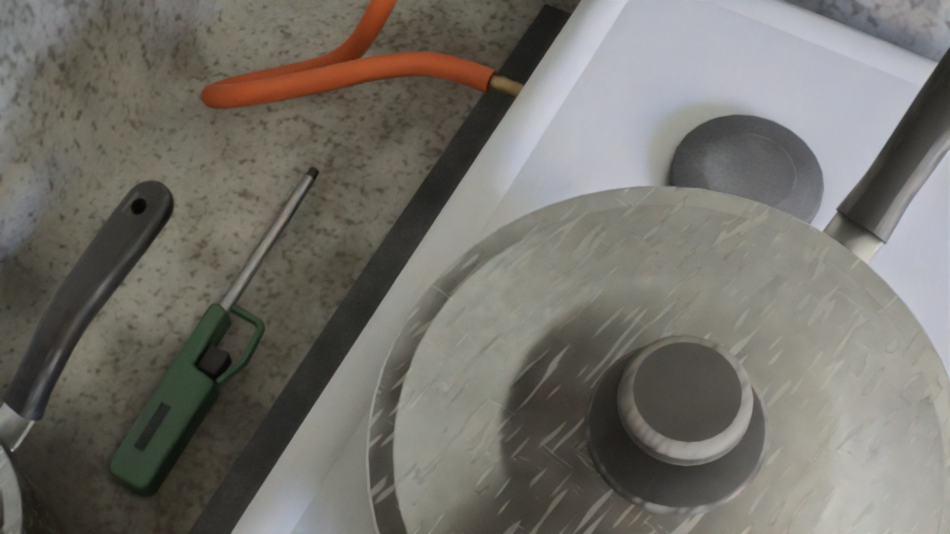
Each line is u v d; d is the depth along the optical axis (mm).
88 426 647
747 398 338
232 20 796
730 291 390
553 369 377
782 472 356
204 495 625
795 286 395
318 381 637
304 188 710
